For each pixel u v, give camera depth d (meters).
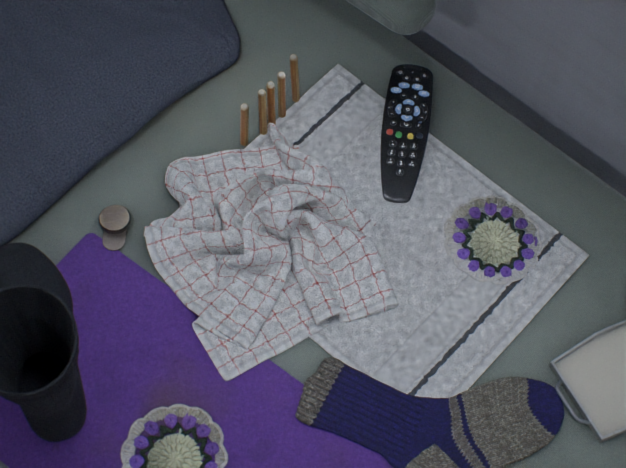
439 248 1.678
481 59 1.845
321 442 1.555
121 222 1.653
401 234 1.686
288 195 1.601
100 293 1.634
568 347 1.625
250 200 1.681
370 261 1.632
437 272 1.663
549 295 1.653
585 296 1.658
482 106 1.785
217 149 1.740
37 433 1.502
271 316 1.624
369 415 1.564
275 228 1.607
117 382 1.581
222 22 1.813
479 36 1.809
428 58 1.819
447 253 1.675
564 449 1.565
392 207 1.704
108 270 1.649
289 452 1.548
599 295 1.659
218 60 1.778
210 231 1.625
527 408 1.575
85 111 1.719
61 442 1.545
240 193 1.655
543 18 1.679
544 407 1.577
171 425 1.553
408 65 1.772
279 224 1.598
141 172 1.720
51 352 1.488
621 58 1.625
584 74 1.701
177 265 1.646
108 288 1.638
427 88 1.756
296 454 1.547
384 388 1.581
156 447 1.542
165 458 1.537
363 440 1.550
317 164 1.652
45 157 1.682
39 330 1.430
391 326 1.626
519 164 1.744
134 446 1.542
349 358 1.605
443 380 1.595
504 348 1.618
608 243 1.694
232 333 1.601
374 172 1.726
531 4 1.676
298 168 1.679
